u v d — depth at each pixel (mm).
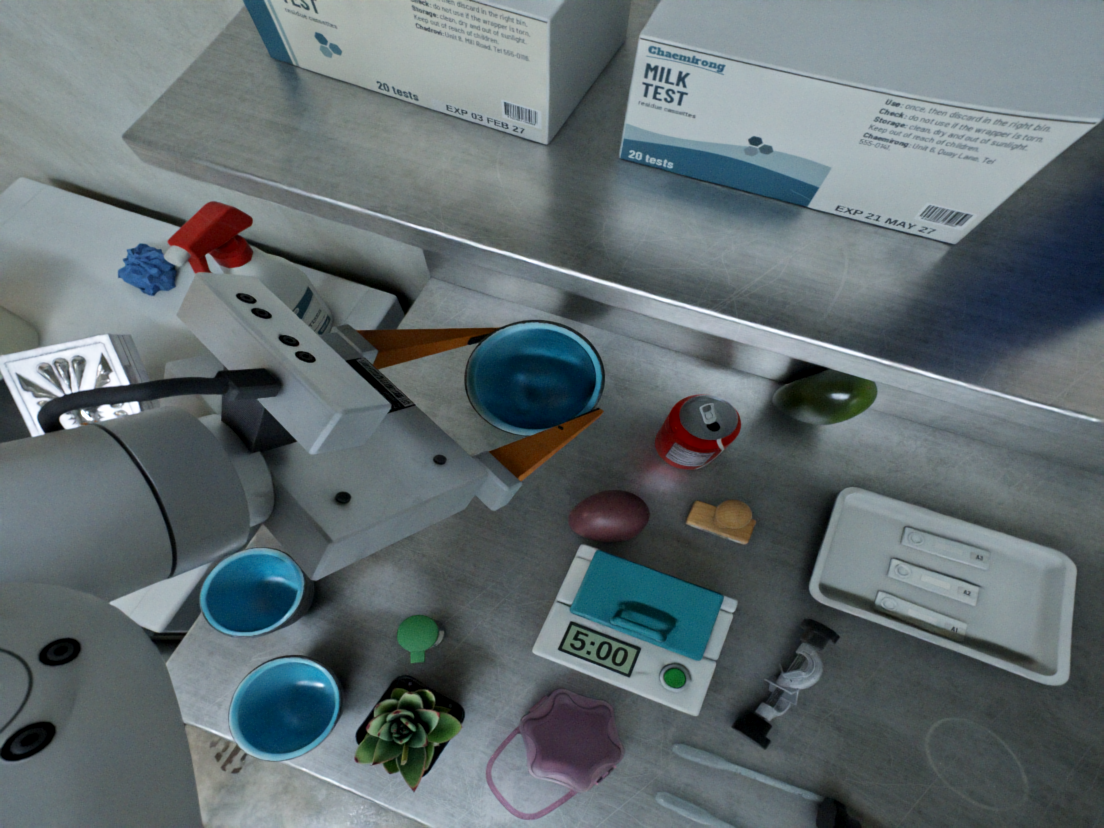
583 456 735
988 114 239
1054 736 627
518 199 310
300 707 627
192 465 249
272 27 326
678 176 315
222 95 337
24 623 156
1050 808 608
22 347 851
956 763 616
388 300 878
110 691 154
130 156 850
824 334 280
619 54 348
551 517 707
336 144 324
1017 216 303
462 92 313
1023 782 614
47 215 936
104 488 230
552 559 689
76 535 221
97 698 152
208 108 334
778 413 755
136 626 174
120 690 155
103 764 145
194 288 254
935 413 716
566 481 723
